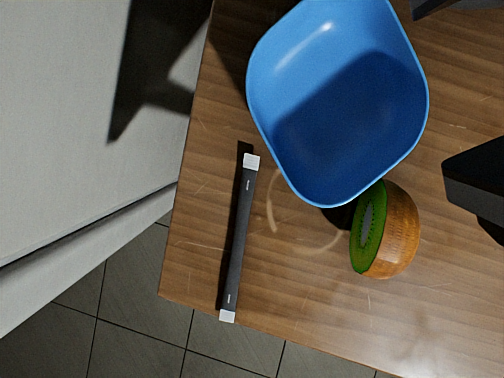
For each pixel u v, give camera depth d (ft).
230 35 0.730
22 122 0.705
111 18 0.964
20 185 0.740
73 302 3.411
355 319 0.782
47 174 0.826
